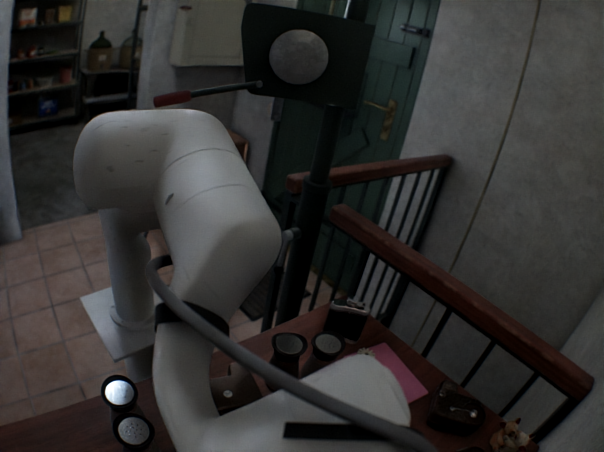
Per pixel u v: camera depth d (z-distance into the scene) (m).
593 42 0.879
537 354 0.544
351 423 0.178
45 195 2.339
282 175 2.305
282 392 0.212
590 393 0.466
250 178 0.295
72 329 1.462
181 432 0.190
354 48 0.644
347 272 2.076
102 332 0.725
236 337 1.691
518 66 1.143
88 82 3.523
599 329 0.724
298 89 0.674
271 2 2.017
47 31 3.104
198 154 0.279
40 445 0.367
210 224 0.245
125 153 0.265
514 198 1.299
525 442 0.466
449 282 0.673
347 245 1.282
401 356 0.696
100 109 4.186
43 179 2.527
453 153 1.457
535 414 0.813
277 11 0.586
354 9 0.639
